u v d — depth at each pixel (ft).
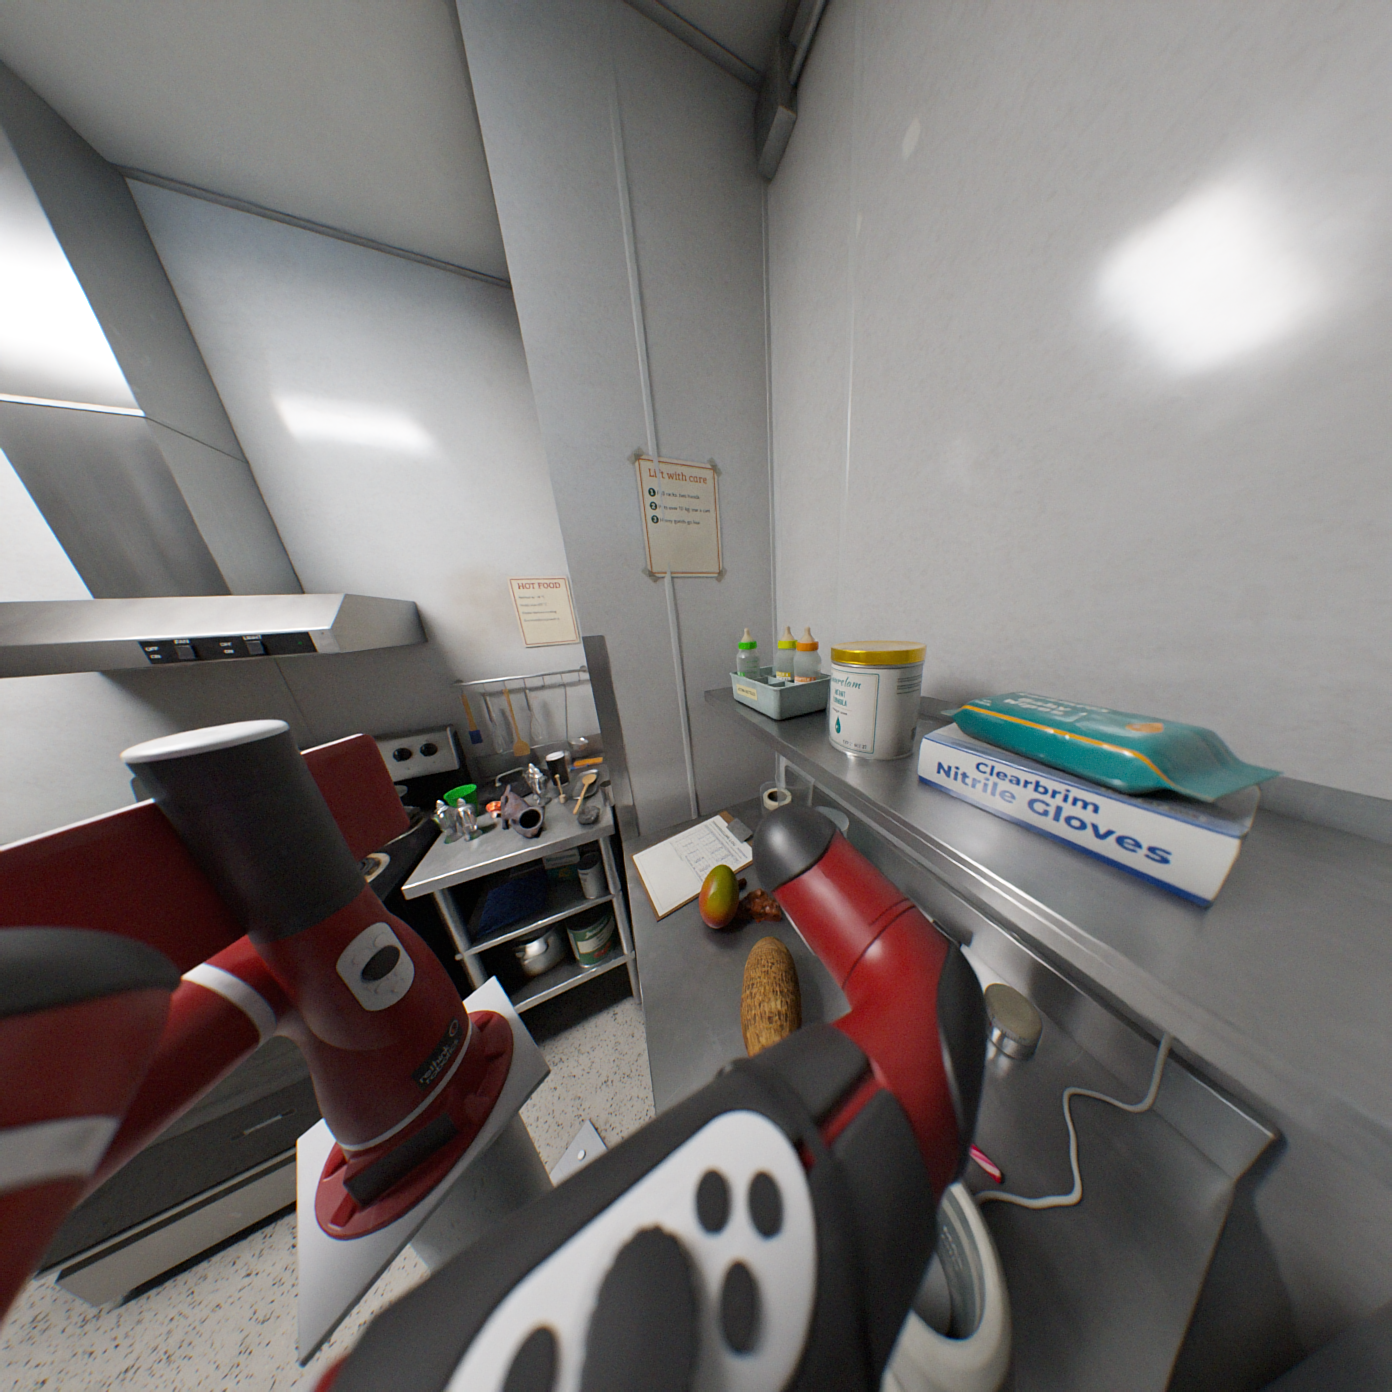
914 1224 0.357
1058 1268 0.935
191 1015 0.910
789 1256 0.307
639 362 2.255
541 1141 2.989
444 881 2.621
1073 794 0.805
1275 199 0.783
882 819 1.085
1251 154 0.800
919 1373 0.672
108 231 2.213
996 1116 1.221
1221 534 0.926
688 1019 1.584
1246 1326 1.129
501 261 3.106
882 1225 0.343
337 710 3.542
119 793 3.031
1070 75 1.033
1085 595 1.203
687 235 2.203
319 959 1.062
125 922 0.806
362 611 2.754
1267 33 0.760
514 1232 0.323
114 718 2.918
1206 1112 1.087
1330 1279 0.958
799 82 1.965
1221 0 0.801
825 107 1.836
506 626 4.023
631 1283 0.272
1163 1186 1.052
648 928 2.066
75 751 2.870
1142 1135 1.154
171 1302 2.343
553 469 2.192
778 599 3.164
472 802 3.318
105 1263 2.221
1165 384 0.969
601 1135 3.002
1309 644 0.836
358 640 2.646
